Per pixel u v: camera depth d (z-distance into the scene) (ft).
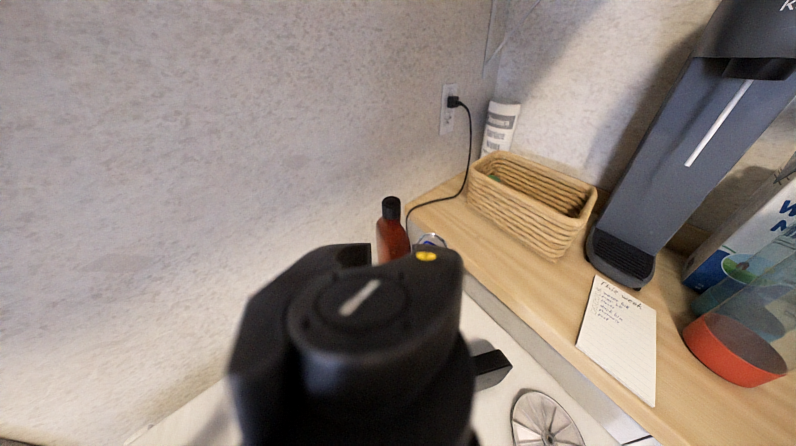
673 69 1.101
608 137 1.493
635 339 0.903
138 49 0.610
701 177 0.930
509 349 1.127
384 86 1.334
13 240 0.561
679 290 1.079
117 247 0.767
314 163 1.252
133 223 0.777
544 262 1.349
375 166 1.571
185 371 1.192
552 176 1.635
